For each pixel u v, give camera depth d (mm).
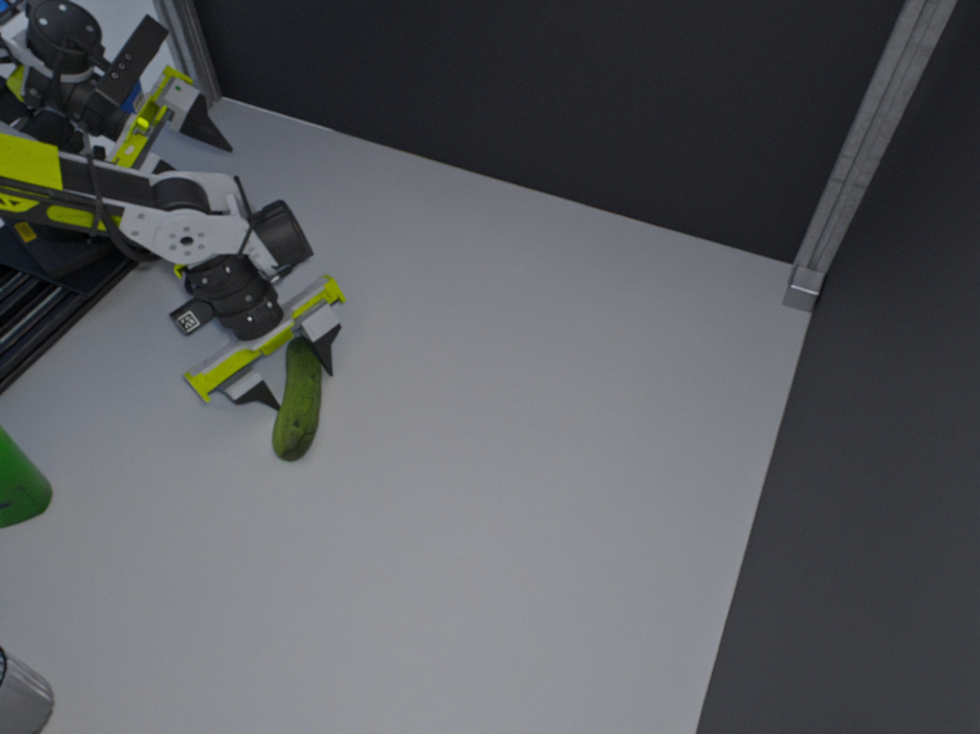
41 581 783
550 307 1007
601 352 961
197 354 959
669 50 911
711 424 897
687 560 796
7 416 904
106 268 998
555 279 1038
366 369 945
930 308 404
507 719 703
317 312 863
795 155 940
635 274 1043
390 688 720
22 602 770
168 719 705
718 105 934
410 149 1195
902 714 253
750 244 1059
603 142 1039
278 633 751
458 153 1160
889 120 825
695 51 899
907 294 471
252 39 1170
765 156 957
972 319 327
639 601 769
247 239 747
